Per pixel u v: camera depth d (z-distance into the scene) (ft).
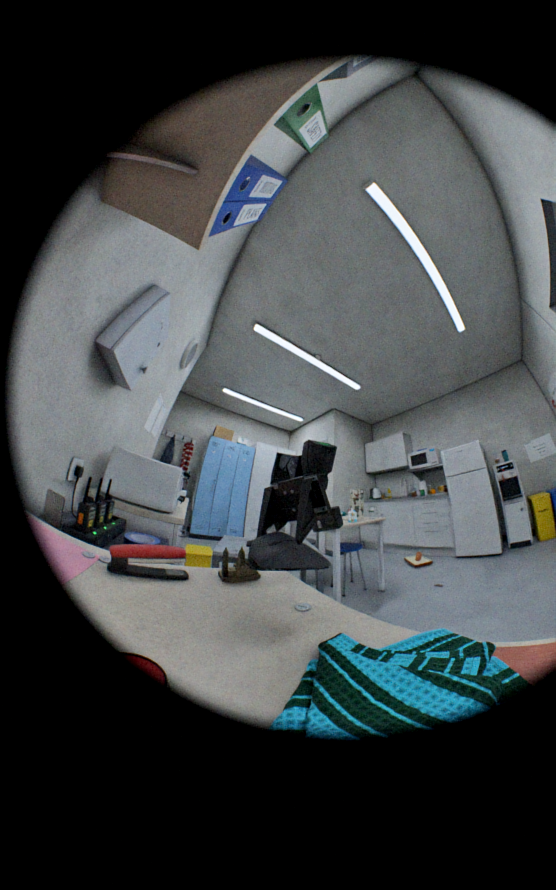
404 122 1.085
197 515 6.288
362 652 0.258
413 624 1.857
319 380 8.774
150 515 1.282
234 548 1.525
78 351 0.536
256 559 0.429
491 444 7.142
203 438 9.363
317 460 1.130
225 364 7.436
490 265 3.749
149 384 2.403
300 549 0.534
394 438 10.423
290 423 13.299
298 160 1.846
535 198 1.187
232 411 11.584
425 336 6.420
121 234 0.443
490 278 4.104
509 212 2.135
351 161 1.988
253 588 0.655
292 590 0.717
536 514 3.884
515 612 1.158
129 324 1.031
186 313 2.805
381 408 11.409
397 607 2.563
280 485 0.883
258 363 7.541
